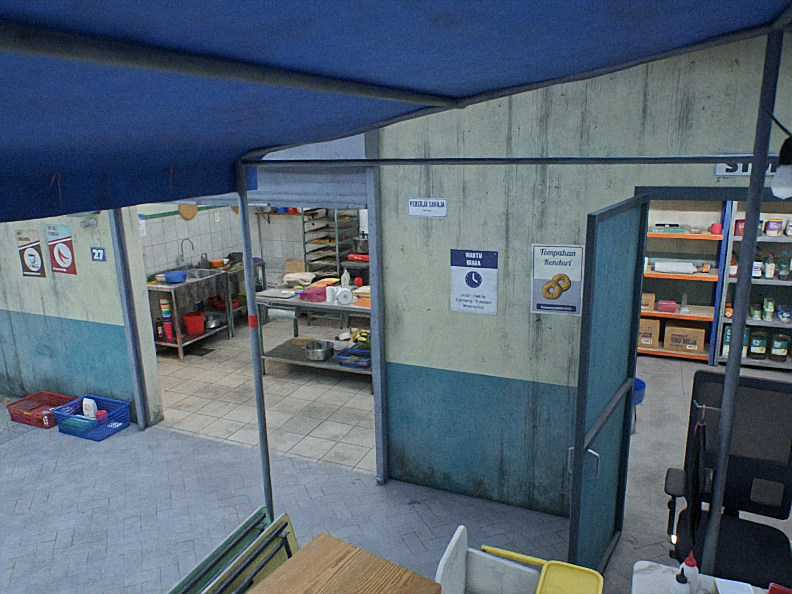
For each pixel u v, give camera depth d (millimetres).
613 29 1308
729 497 3012
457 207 3595
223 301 7728
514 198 3446
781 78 2812
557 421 3668
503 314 3641
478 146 3457
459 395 3895
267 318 6450
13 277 5423
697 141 3011
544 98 3251
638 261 3172
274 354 6156
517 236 3492
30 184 1822
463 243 3634
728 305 6251
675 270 6185
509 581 2352
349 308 5579
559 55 1505
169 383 6093
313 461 4538
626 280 3024
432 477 4132
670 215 6458
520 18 1061
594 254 2346
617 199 3226
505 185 3448
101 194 2062
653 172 3124
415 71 1484
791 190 1455
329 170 3801
